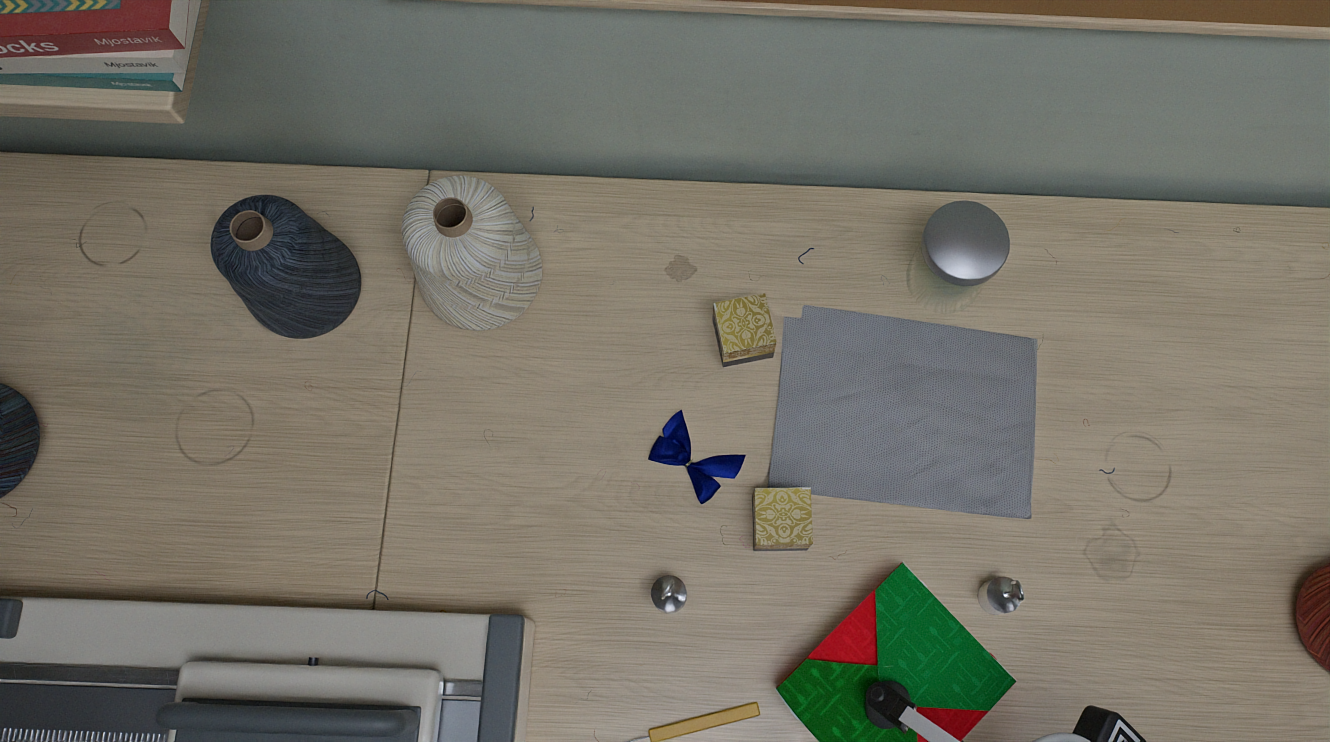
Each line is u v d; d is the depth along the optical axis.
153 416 1.073
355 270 1.084
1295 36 0.882
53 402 1.075
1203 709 1.011
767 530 1.001
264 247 0.964
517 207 1.149
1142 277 1.141
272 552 1.035
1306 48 0.927
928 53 0.955
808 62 0.975
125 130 1.147
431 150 1.166
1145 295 1.135
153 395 1.079
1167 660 1.024
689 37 0.944
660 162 1.174
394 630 0.953
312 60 1.002
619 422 1.081
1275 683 1.019
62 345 1.093
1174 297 1.135
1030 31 0.917
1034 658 1.021
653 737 0.987
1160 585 1.044
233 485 1.054
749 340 1.056
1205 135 1.075
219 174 1.153
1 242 1.124
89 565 1.028
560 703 1.000
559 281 1.125
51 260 1.120
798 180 1.203
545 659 1.011
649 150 1.148
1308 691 1.018
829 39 0.939
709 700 1.004
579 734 0.992
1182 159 1.125
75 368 1.086
